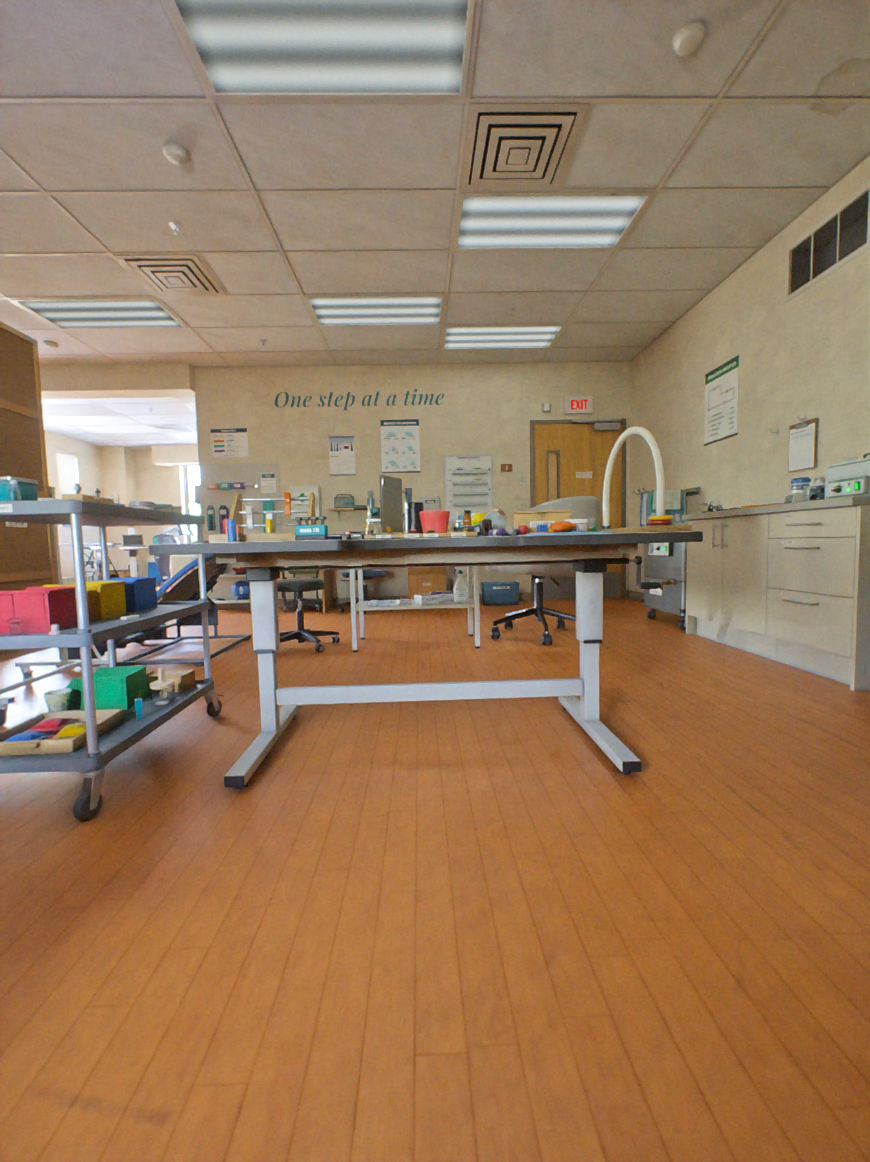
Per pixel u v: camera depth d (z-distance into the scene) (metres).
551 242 3.506
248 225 3.247
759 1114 0.626
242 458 5.847
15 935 0.948
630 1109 0.635
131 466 10.270
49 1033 0.753
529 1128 0.617
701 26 2.034
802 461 3.286
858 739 1.754
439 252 3.601
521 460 5.942
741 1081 0.664
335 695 1.821
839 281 2.984
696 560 3.568
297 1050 0.719
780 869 1.083
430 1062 0.698
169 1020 0.770
